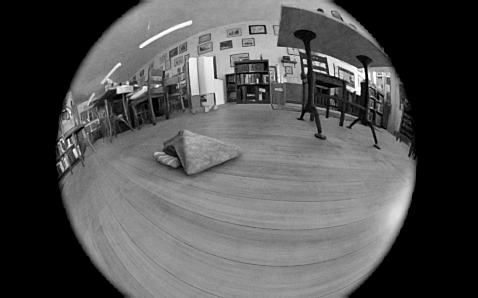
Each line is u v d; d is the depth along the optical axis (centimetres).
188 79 125.3
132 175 28.8
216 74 358.6
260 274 8.6
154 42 208.5
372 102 110.0
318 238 11.3
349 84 216.1
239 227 16.1
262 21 194.9
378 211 8.1
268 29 214.6
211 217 18.0
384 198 9.1
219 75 358.5
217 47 295.8
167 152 35.2
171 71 378.3
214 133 59.5
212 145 35.8
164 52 323.1
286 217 16.6
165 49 307.5
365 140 44.3
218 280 8.0
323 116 113.8
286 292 5.1
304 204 18.2
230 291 6.5
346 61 41.5
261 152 37.9
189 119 113.6
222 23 215.3
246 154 37.3
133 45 145.0
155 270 7.1
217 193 23.2
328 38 25.6
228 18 184.8
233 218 17.7
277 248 11.9
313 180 23.5
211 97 153.3
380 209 7.9
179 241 13.1
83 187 15.6
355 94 213.2
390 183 10.6
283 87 208.8
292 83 274.8
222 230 15.6
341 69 201.9
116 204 16.5
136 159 39.6
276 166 30.3
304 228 13.8
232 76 328.1
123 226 12.1
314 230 12.9
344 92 57.1
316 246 10.2
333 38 22.6
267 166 30.7
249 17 179.2
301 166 29.1
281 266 9.2
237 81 230.1
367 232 6.6
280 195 21.3
